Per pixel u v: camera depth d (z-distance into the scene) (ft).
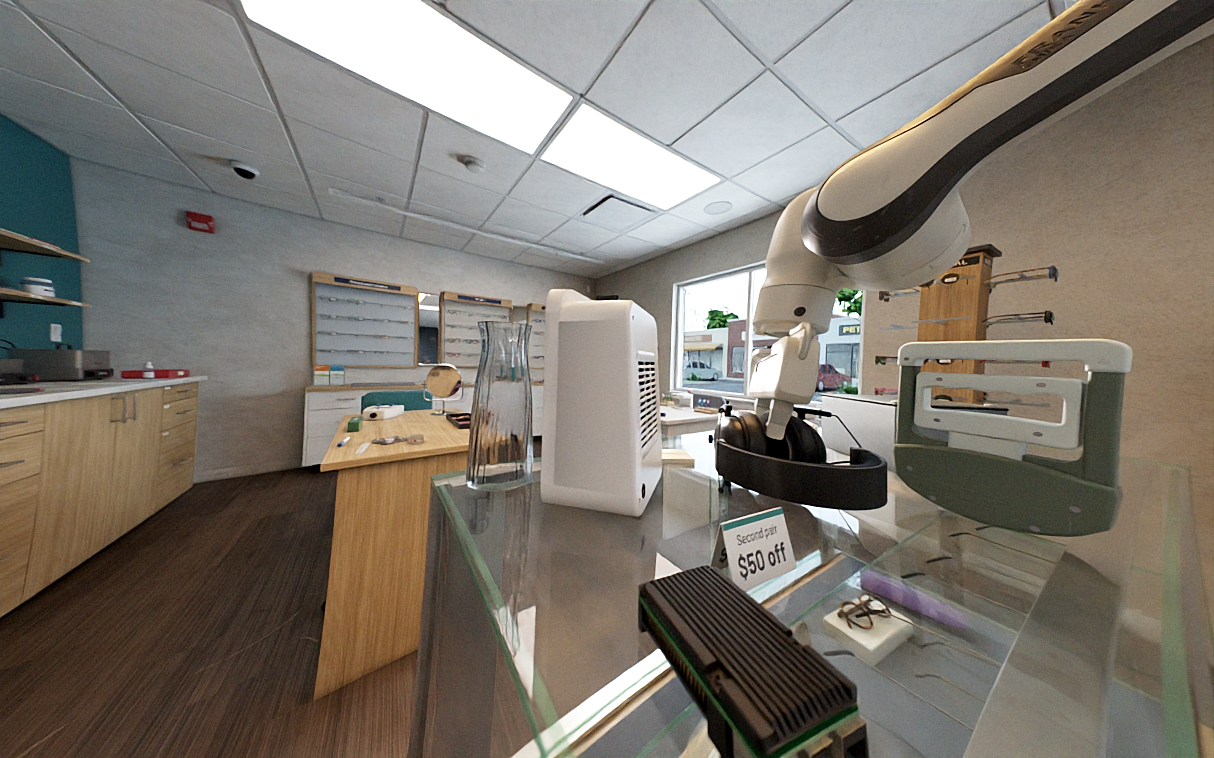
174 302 9.809
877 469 1.005
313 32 5.057
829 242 1.094
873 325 7.757
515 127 6.430
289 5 4.766
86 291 9.201
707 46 4.845
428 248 12.934
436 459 4.384
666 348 12.958
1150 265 5.532
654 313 13.556
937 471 1.314
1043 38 0.892
